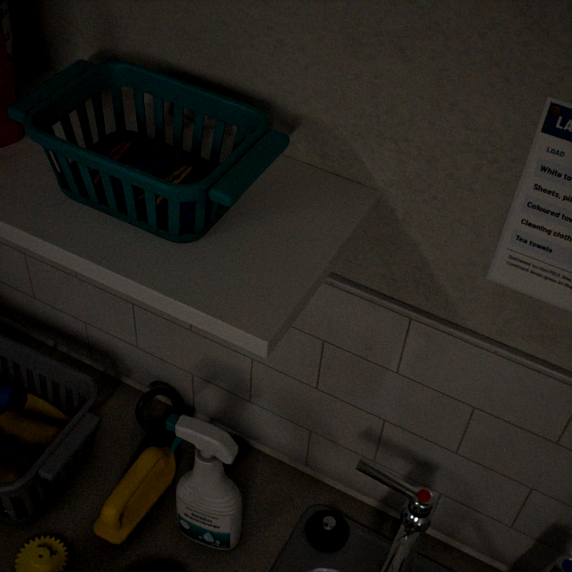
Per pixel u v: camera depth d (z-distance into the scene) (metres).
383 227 0.856
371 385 1.018
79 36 0.893
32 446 1.175
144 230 0.756
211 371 1.178
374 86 0.751
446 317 0.894
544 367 0.857
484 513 1.075
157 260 0.732
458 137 0.742
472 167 0.755
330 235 0.772
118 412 1.271
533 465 0.966
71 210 0.772
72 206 0.776
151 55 0.860
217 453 0.965
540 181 0.728
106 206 0.759
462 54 0.689
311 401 1.104
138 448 1.227
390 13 0.697
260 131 0.738
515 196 0.751
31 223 0.756
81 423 1.089
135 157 0.830
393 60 0.724
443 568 1.121
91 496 1.166
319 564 1.115
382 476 0.981
